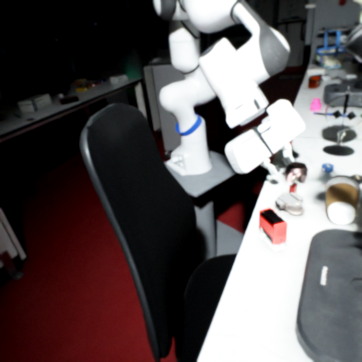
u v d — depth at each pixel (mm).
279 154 874
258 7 5537
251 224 600
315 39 3123
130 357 1127
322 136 953
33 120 1630
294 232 563
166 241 621
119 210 483
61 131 3990
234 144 608
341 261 447
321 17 3007
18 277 1582
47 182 2610
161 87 2404
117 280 1484
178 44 999
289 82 4951
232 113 592
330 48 1940
